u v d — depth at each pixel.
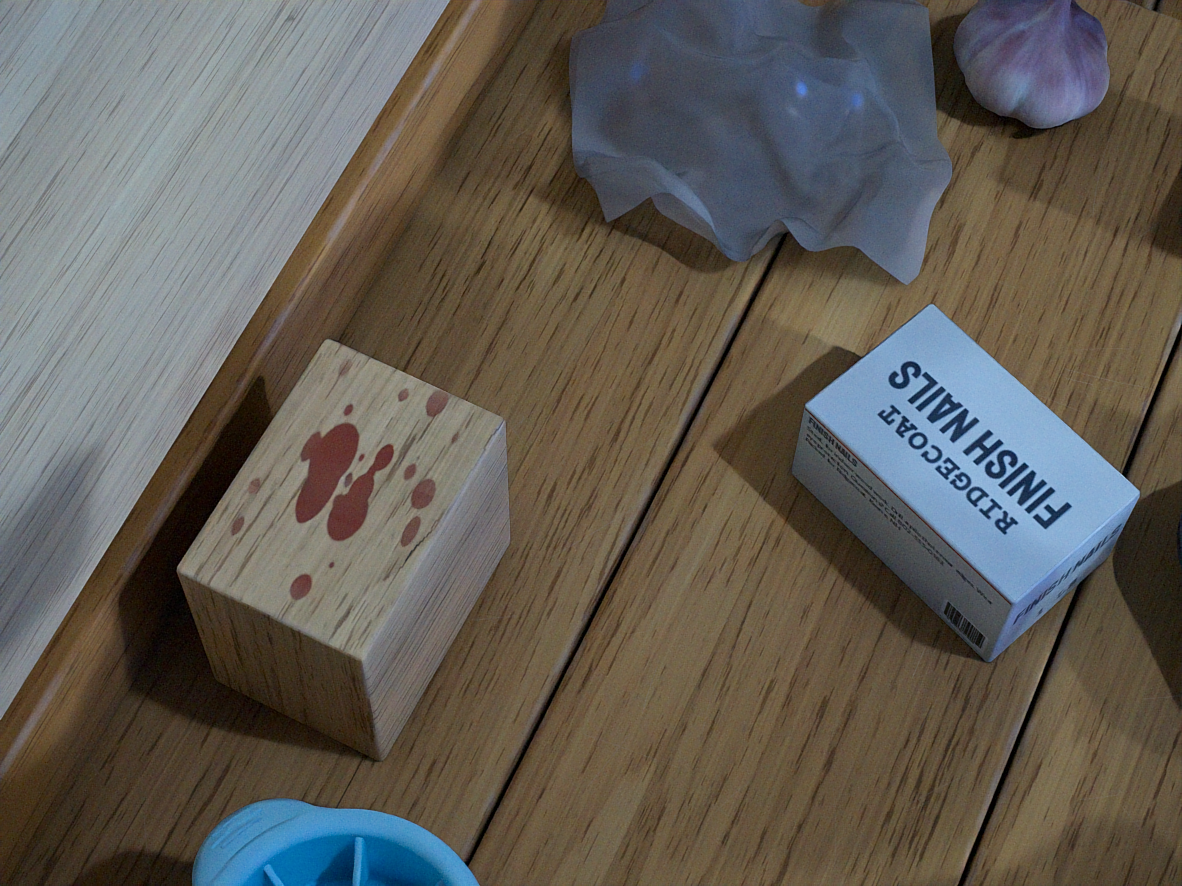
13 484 0.577
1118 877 0.718
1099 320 0.814
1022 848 0.722
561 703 0.743
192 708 0.741
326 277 0.764
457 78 0.813
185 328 0.645
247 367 0.732
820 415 0.737
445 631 0.734
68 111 0.525
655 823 0.724
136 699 0.742
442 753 0.734
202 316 0.654
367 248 0.793
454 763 0.733
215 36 0.586
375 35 0.696
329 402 0.693
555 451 0.786
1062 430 0.736
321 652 0.665
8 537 0.587
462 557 0.713
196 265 0.634
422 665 0.725
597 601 0.765
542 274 0.820
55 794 0.715
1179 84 0.863
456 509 0.681
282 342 0.749
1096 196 0.839
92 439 0.614
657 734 0.738
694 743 0.737
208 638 0.708
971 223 0.833
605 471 0.783
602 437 0.789
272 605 0.661
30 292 0.544
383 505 0.677
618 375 0.801
